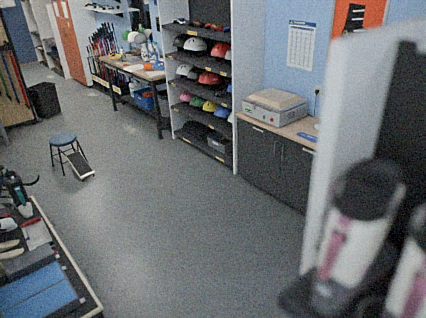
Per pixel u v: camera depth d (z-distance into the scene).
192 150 4.565
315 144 2.857
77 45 6.525
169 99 4.579
